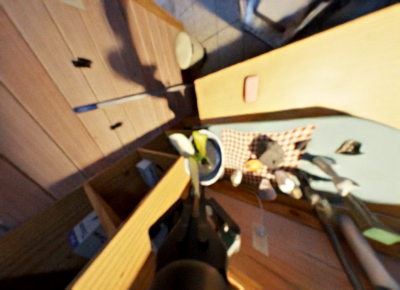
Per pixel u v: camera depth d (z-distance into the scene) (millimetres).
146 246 319
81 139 507
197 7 1028
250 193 638
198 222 117
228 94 446
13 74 352
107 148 604
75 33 471
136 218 283
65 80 453
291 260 397
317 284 342
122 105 665
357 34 237
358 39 239
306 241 429
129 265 272
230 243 103
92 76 529
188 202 145
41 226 391
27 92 376
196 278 58
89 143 534
